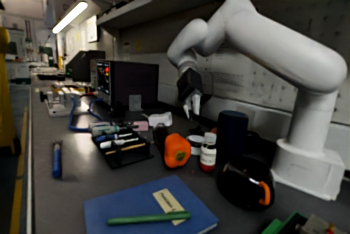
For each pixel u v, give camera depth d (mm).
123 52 1707
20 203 1511
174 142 467
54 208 324
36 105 967
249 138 586
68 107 920
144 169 467
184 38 582
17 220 1355
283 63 366
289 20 604
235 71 780
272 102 671
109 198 341
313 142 430
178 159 470
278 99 653
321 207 385
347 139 489
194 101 552
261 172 411
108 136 524
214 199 381
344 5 496
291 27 601
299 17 581
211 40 573
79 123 756
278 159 479
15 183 1738
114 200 337
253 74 719
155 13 1092
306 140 435
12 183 1734
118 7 1264
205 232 301
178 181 409
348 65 532
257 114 683
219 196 391
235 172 367
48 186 377
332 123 532
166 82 1197
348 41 496
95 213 305
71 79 2231
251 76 726
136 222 289
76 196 357
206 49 595
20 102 4593
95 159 494
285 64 364
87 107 962
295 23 628
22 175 1860
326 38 532
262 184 336
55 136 614
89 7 2097
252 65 719
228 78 811
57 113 819
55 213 314
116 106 924
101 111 959
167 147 469
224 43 811
